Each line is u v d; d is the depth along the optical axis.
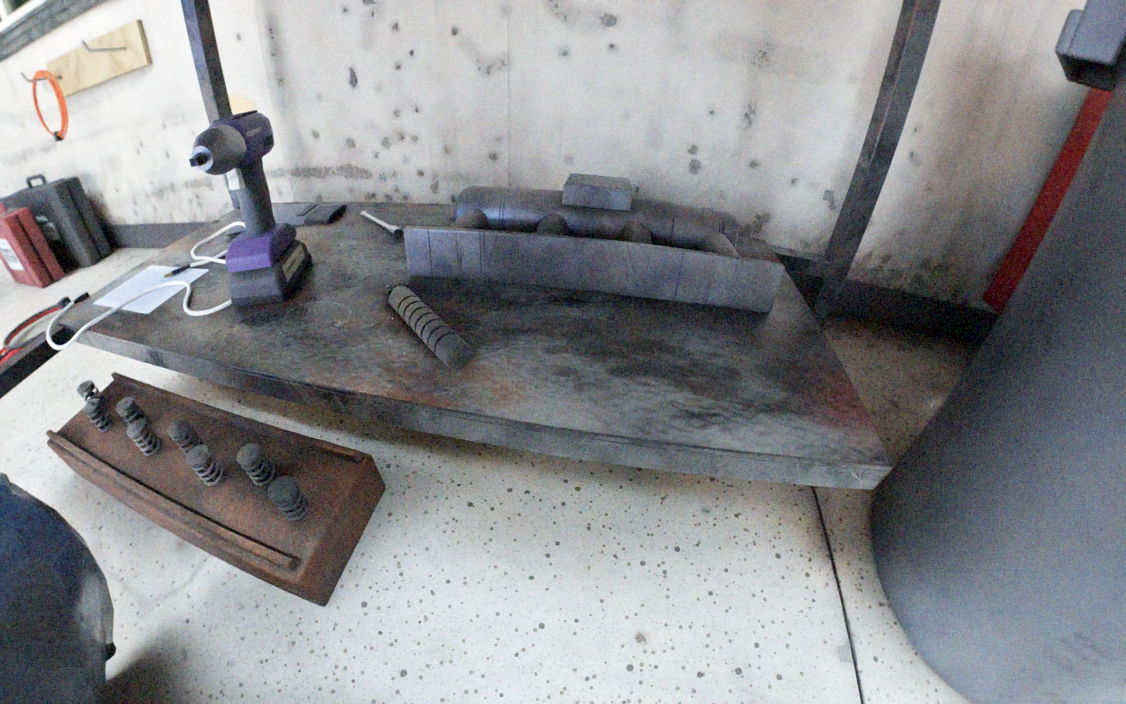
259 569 0.328
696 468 0.324
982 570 0.250
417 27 0.647
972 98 0.509
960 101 0.520
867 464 0.289
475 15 0.624
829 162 0.666
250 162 0.391
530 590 0.402
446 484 0.505
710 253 0.441
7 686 0.108
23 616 0.141
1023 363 0.244
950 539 0.293
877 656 0.318
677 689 0.319
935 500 0.326
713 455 0.310
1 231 0.769
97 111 0.809
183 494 0.373
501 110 0.733
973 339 0.800
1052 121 0.471
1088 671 0.159
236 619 0.338
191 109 0.793
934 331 0.817
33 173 0.990
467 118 0.752
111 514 0.400
